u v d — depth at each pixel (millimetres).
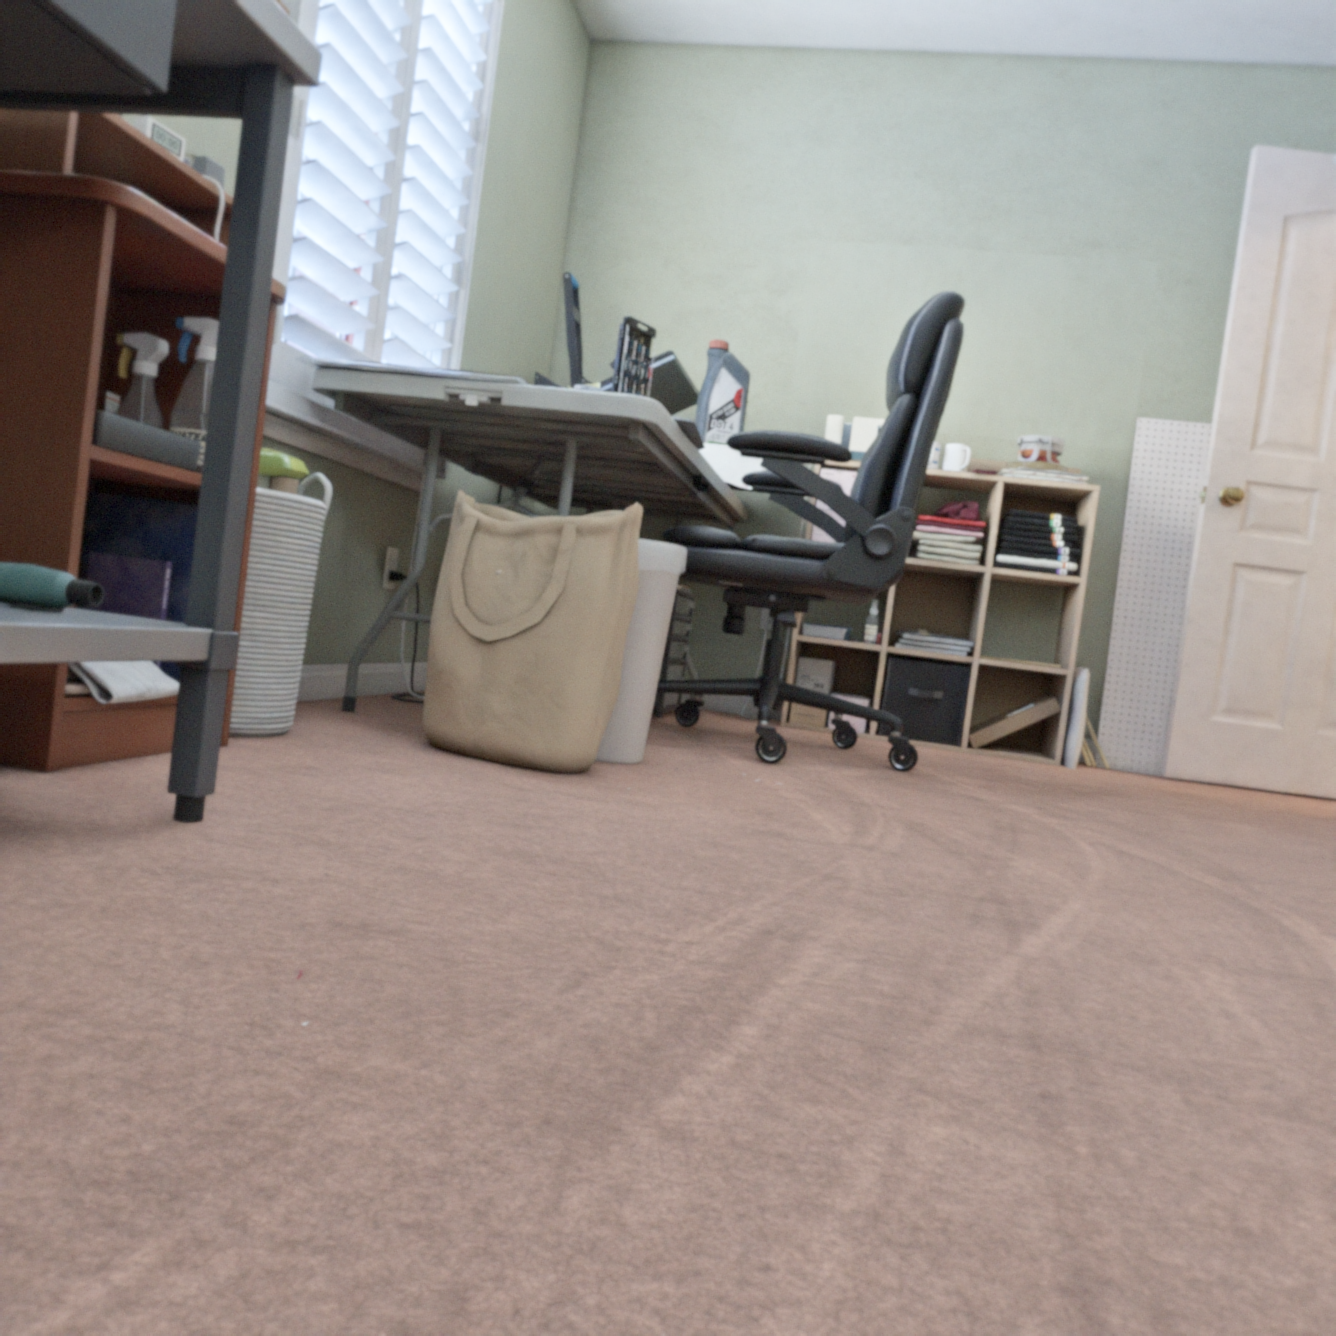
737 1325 458
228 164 2085
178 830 1187
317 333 2363
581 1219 524
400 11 2510
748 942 1037
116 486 1803
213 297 1765
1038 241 3835
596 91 4110
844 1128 661
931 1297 496
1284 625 3522
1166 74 3749
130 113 1244
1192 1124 735
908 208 3913
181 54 1192
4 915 845
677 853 1405
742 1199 562
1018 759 3565
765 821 1739
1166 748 3563
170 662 1744
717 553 2666
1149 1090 787
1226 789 3482
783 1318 467
